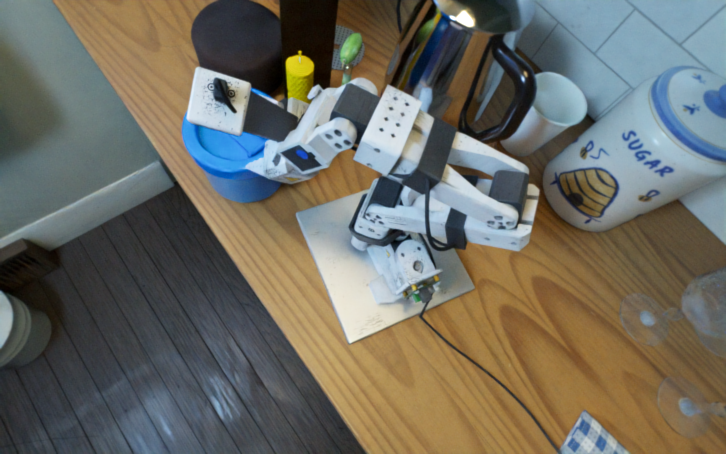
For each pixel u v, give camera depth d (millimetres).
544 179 549
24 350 1087
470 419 425
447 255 482
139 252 1331
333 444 1199
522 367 455
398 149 247
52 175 1067
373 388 423
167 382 1196
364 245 425
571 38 579
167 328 1254
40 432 1104
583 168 471
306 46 464
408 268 389
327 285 445
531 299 489
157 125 505
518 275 499
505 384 445
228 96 247
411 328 454
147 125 503
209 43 470
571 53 591
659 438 448
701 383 480
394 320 442
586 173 469
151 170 1291
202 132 406
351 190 510
